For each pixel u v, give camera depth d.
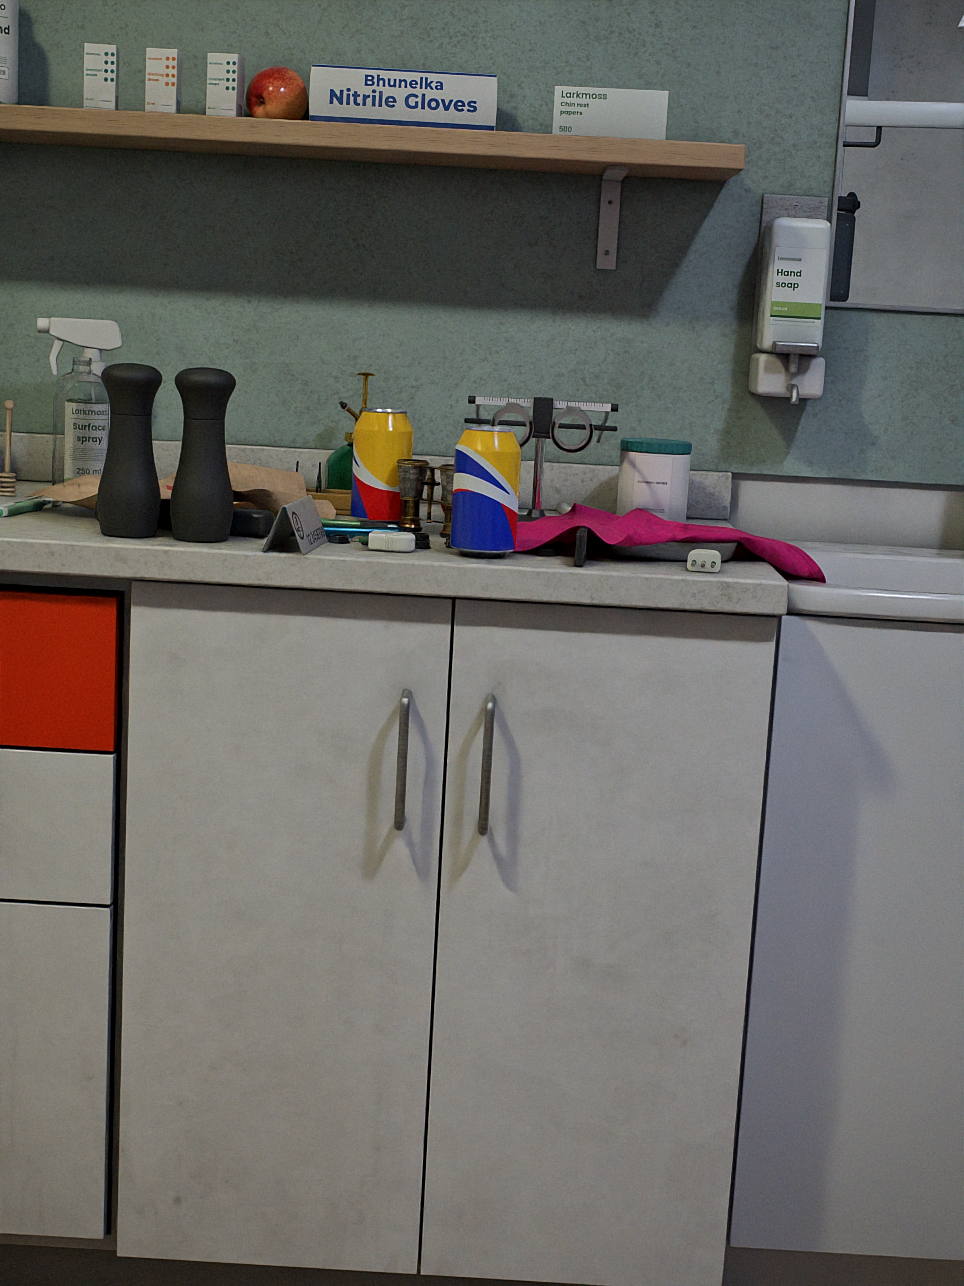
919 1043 2.024
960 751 1.967
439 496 2.352
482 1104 1.935
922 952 2.006
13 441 2.350
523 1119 1.937
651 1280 1.965
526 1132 1.939
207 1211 1.961
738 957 1.902
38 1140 1.951
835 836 1.986
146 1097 1.940
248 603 1.849
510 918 1.900
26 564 1.826
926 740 1.966
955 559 2.253
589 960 1.906
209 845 1.892
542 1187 1.949
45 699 1.869
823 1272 2.126
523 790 1.876
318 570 1.821
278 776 1.878
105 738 1.875
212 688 1.864
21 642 1.860
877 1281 2.126
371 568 1.820
